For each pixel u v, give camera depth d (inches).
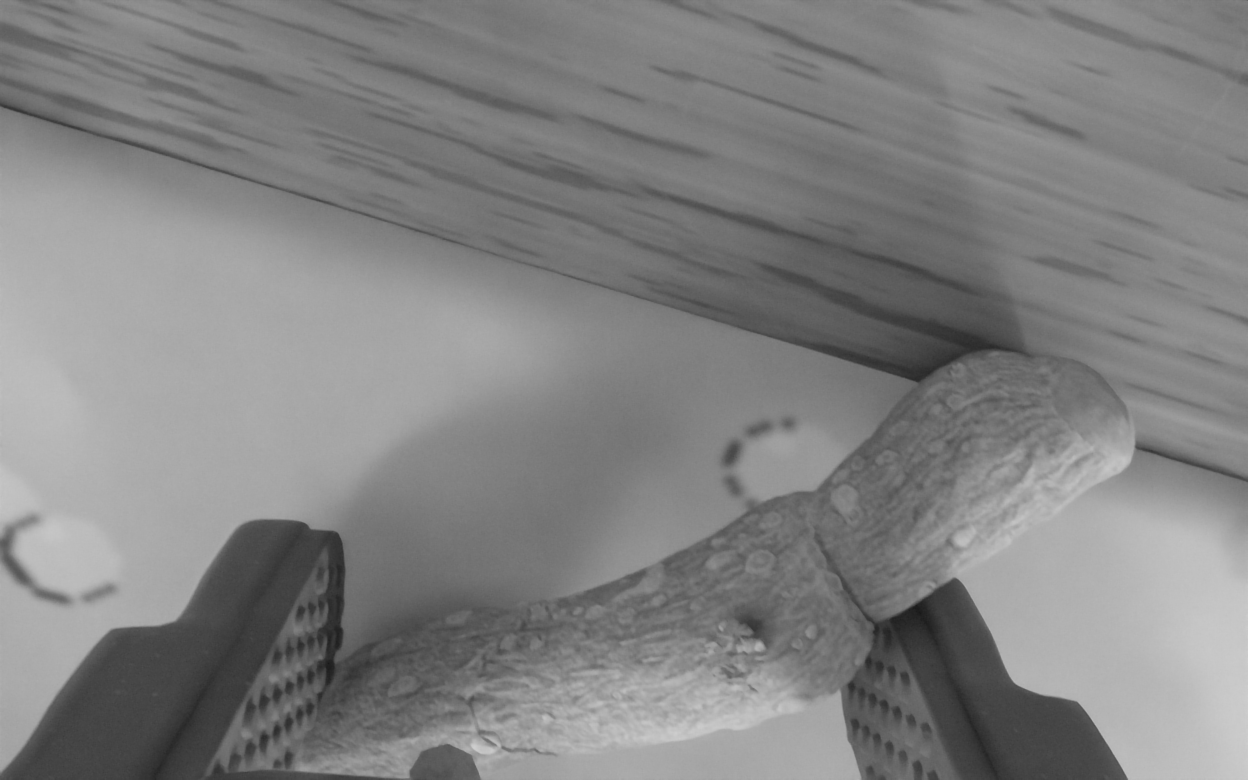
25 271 5.12
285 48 4.82
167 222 5.05
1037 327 5.23
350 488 5.46
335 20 4.78
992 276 5.15
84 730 3.63
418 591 5.64
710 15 4.78
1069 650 5.78
